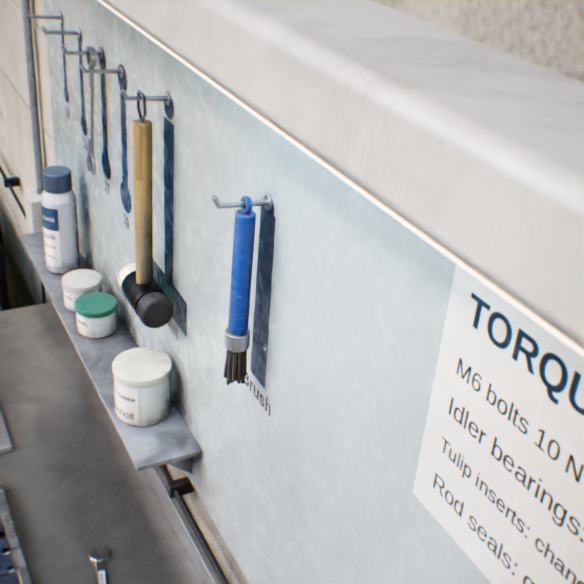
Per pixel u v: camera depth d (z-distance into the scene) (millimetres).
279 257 871
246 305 908
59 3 1517
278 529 1004
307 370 857
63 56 1559
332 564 884
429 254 633
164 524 1433
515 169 221
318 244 789
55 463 1544
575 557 546
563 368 526
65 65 1557
